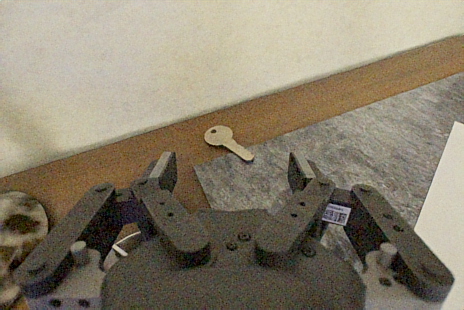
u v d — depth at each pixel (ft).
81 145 0.754
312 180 0.438
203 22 0.643
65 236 0.316
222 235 0.323
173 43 0.651
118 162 0.686
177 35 0.641
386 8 0.837
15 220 0.539
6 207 0.558
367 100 0.798
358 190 0.409
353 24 0.831
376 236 0.338
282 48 0.790
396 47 0.991
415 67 0.897
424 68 0.891
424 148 0.654
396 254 0.295
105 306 0.242
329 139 0.689
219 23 0.661
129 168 0.671
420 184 0.589
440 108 0.745
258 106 0.803
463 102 0.757
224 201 0.585
